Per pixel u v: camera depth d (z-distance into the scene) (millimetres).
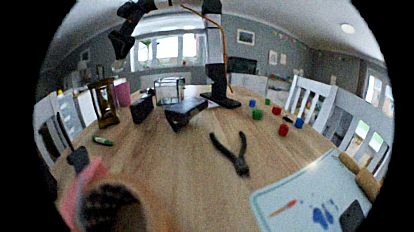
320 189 95
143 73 2133
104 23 977
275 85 2861
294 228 60
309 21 1087
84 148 95
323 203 72
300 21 1278
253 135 241
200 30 1861
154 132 233
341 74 1595
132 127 243
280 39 2227
